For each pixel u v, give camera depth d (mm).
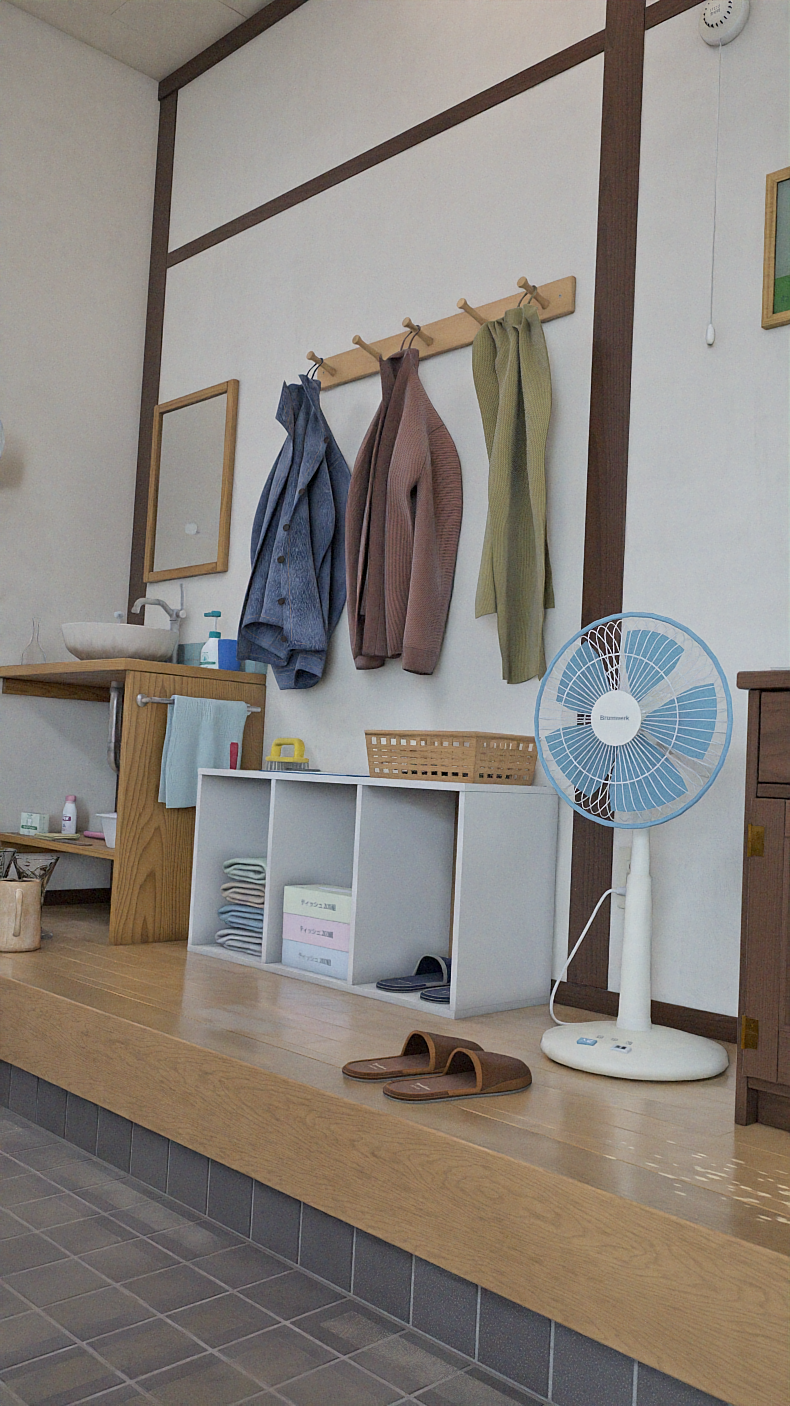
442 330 2714
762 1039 1530
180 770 2840
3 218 3377
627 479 2326
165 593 3514
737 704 2112
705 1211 1241
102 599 3595
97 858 3576
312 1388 1349
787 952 1521
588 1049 1822
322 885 2610
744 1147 1468
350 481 2673
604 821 1900
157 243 3698
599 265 2412
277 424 3176
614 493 2340
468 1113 1556
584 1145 1444
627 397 2335
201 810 2782
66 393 3514
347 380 2954
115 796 3619
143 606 3588
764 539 2099
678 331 2266
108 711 3607
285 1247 1692
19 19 3417
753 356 2144
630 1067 1764
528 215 2573
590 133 2464
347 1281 1594
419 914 2488
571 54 2514
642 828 1861
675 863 2179
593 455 2385
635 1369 1267
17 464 3402
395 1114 1535
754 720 1594
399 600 2576
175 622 3393
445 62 2805
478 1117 1540
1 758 3360
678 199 2290
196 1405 1300
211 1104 1813
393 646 2594
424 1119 1519
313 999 2264
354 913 2360
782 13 2156
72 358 3529
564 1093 1678
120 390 3646
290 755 3024
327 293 3063
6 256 3382
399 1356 1433
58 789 3486
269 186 3290
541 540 2349
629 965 1901
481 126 2700
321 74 3156
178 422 3514
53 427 3483
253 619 2834
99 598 3588
